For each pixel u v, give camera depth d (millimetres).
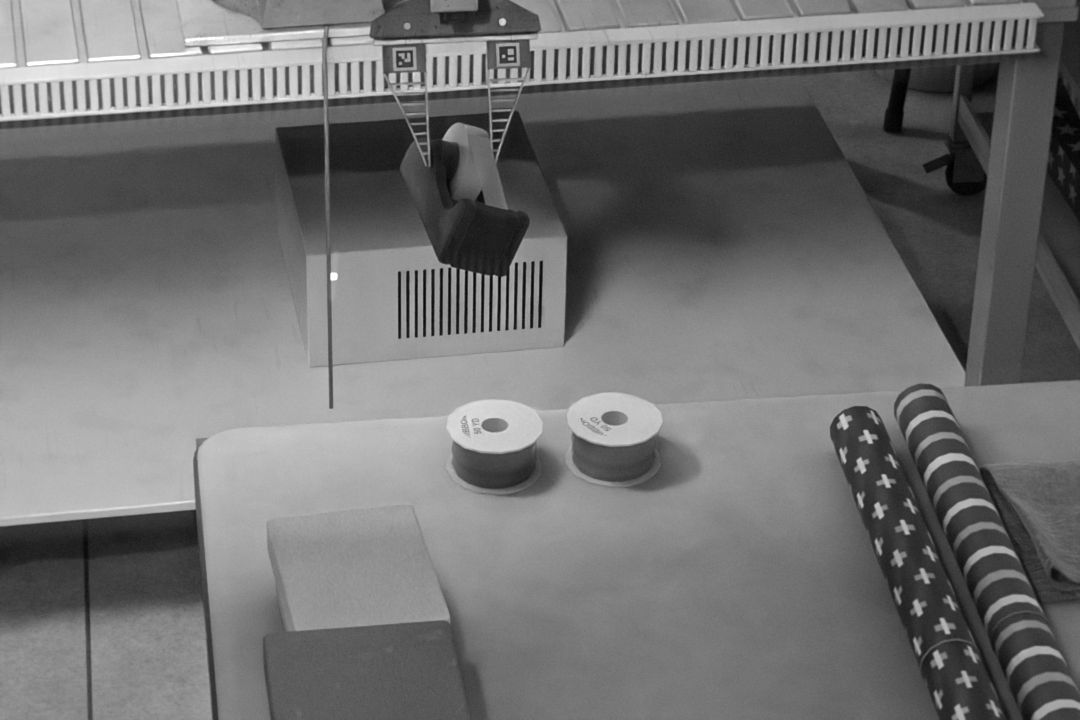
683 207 4113
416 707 2284
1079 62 4033
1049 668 2446
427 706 2285
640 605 2584
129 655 3665
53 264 3960
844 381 3759
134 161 4193
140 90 3138
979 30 3277
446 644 2348
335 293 3714
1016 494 2693
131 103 3143
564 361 3786
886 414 2835
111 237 4020
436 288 3736
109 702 3590
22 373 3742
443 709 2283
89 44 3171
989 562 2567
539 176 3852
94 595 3763
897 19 3260
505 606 2579
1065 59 4039
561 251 3739
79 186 4132
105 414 3670
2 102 3117
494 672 2505
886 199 4625
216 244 4009
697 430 2807
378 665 2325
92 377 3737
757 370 3777
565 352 3804
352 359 3768
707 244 4032
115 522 3892
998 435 2809
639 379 3755
